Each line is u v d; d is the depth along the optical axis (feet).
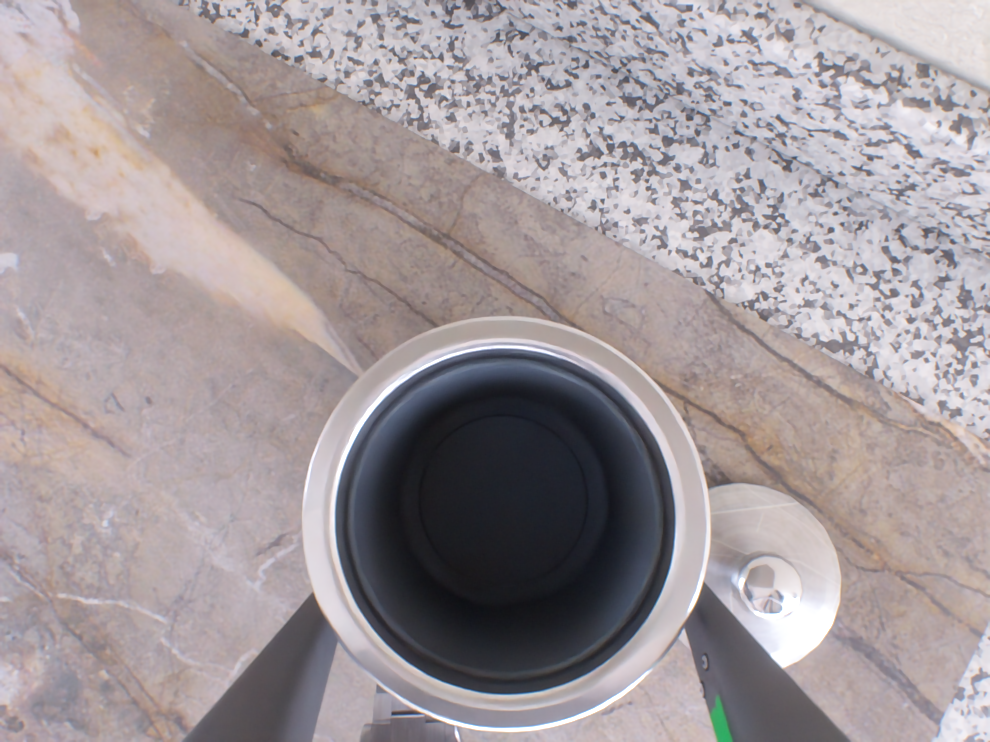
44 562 0.800
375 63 0.875
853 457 0.781
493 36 0.873
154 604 0.790
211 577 0.791
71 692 0.781
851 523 0.772
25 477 0.813
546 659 0.534
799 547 0.746
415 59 0.873
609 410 0.544
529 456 0.769
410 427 0.670
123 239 0.845
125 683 0.780
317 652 0.492
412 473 0.775
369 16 0.883
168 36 0.877
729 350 0.801
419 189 0.839
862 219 0.826
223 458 0.807
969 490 0.772
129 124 0.864
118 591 0.793
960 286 0.812
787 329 0.813
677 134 0.848
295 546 0.792
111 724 0.775
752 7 0.691
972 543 0.764
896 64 0.678
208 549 0.795
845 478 0.778
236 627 0.783
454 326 0.530
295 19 0.886
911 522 0.770
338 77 0.874
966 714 0.754
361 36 0.880
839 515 0.773
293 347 0.821
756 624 0.737
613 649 0.507
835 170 0.808
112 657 0.784
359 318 0.822
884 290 0.815
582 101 0.858
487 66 0.868
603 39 0.815
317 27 0.884
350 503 0.536
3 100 0.874
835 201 0.830
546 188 0.846
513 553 0.756
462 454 0.772
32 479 0.813
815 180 0.834
